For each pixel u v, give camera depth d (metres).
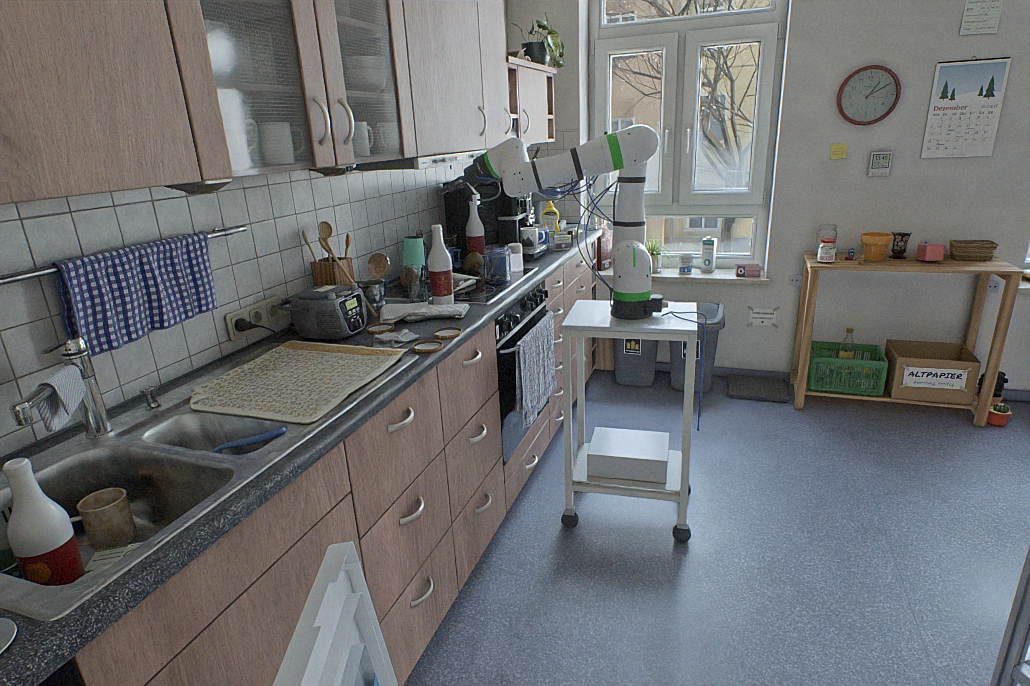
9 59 0.878
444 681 1.782
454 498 1.891
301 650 0.732
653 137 1.984
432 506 1.748
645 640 1.889
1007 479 2.611
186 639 0.953
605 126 3.758
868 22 2.985
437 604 1.828
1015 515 2.379
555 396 2.918
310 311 1.774
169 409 1.401
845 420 3.184
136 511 1.271
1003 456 2.784
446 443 1.807
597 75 3.677
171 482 1.207
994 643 1.816
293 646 0.741
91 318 1.305
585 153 2.020
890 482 2.631
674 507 2.535
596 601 2.054
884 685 1.701
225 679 1.037
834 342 3.458
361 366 1.600
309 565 1.232
